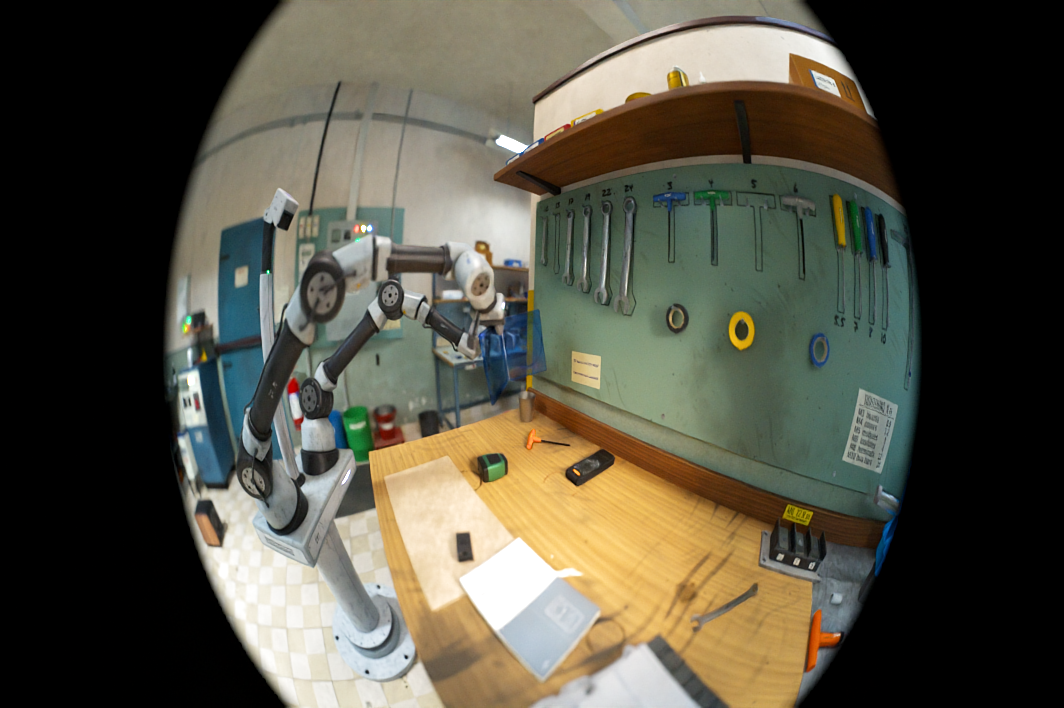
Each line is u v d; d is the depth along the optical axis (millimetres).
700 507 492
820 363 255
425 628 242
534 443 819
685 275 549
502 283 3153
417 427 2566
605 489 608
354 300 1805
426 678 525
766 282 381
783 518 320
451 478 607
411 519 448
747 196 383
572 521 508
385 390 2267
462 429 867
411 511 470
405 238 2208
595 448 796
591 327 808
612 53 579
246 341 975
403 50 1223
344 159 1532
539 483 632
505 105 2436
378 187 1882
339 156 1481
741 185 389
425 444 745
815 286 273
